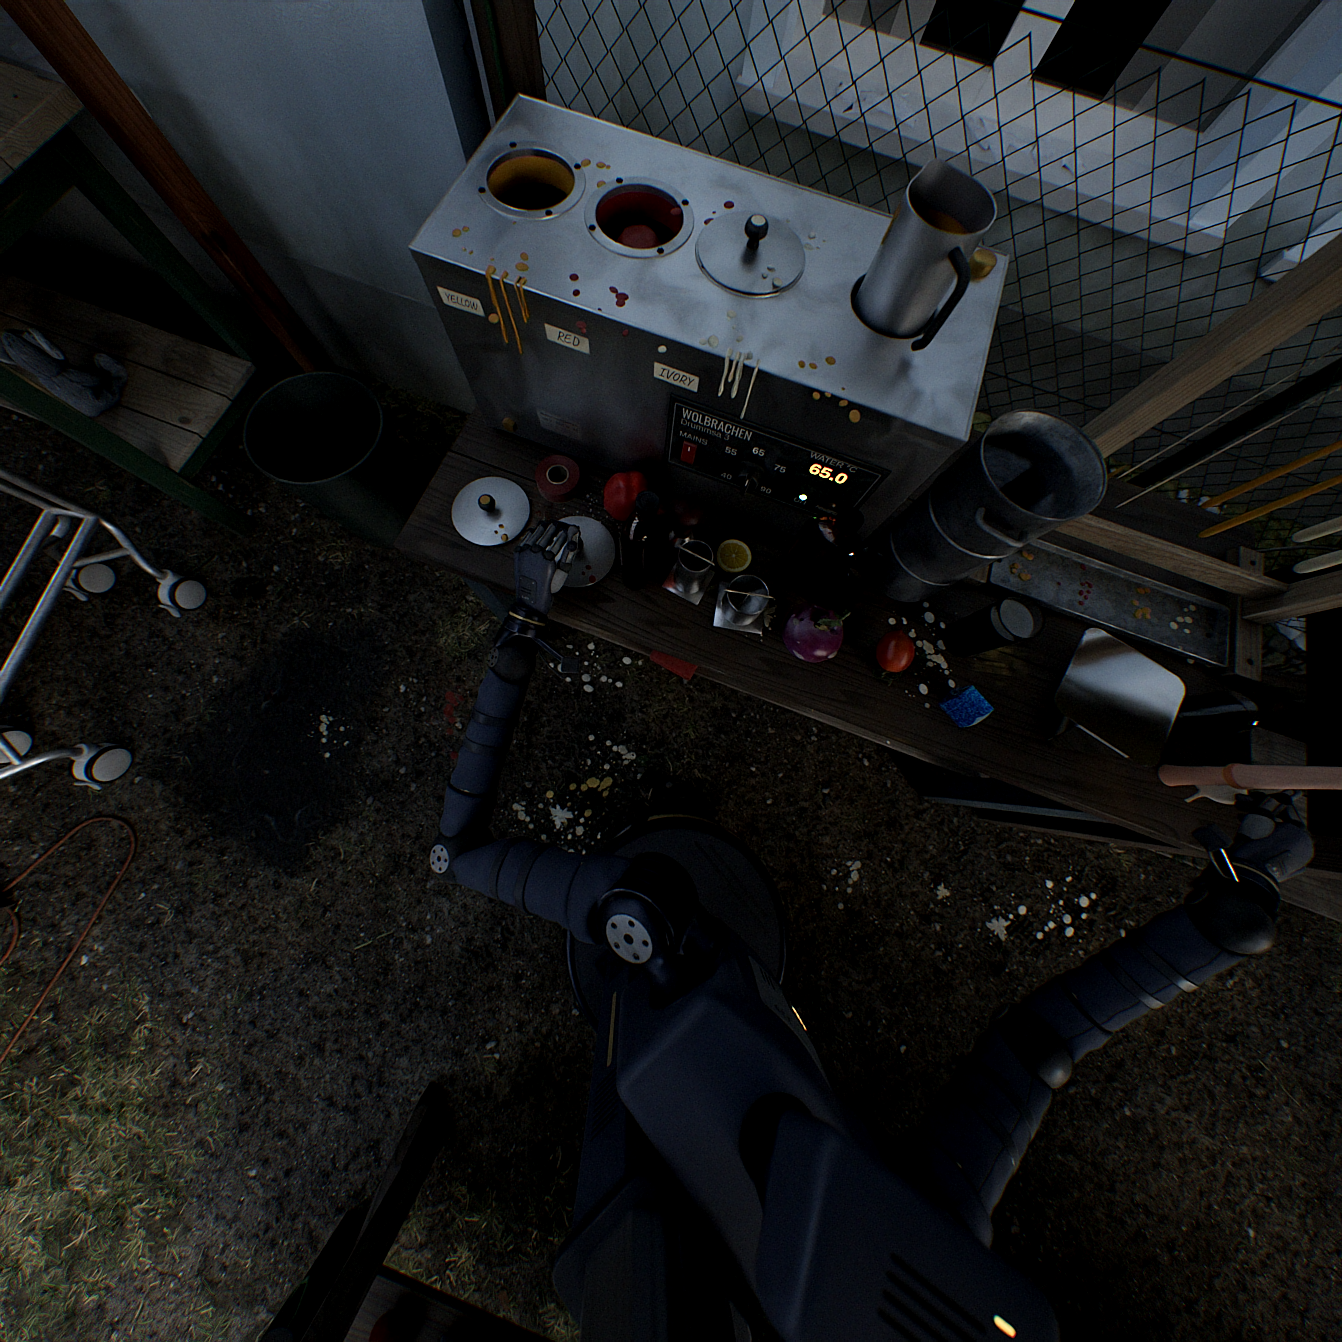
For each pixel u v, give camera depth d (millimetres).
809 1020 1263
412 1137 1079
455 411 1692
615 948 538
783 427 592
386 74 825
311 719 1393
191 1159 1121
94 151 1215
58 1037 1168
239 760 1354
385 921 1270
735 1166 441
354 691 1421
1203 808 741
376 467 1206
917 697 763
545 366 644
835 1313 262
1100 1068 1271
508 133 602
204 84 955
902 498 631
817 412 553
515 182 621
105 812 1301
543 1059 1209
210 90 962
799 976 1289
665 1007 508
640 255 558
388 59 804
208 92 967
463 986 1241
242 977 1220
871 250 584
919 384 534
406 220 1075
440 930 1271
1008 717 762
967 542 607
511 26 624
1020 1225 1174
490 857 645
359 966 1240
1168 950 583
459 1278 1092
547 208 569
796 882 1350
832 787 1423
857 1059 1246
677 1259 383
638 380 607
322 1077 1175
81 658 1403
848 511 601
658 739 1432
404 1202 942
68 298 1371
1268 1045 1307
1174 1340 1132
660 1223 407
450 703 1427
